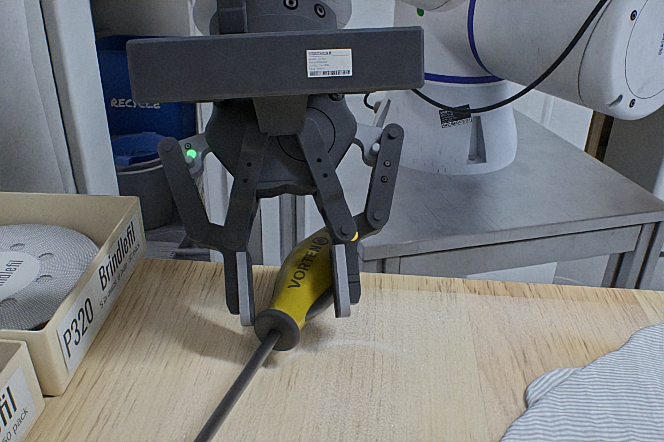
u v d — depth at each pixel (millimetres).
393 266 603
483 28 607
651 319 349
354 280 315
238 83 247
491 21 594
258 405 284
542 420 272
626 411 273
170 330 331
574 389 288
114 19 2323
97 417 274
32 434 264
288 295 312
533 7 547
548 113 1420
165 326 334
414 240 597
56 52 530
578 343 329
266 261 1629
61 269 345
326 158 316
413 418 280
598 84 519
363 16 1314
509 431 269
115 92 2169
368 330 336
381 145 325
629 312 355
